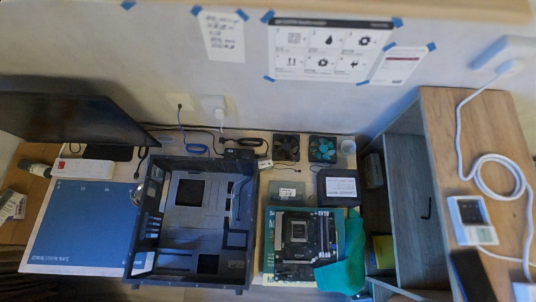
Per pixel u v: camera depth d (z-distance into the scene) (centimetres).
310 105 83.4
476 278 50.9
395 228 82.2
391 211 84.7
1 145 105.4
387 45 56.1
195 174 92.7
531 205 56.1
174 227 86.2
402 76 66.2
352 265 83.6
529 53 52.3
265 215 84.5
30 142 118.0
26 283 113.0
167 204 88.8
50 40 60.1
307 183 94.8
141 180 93.7
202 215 87.8
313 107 84.5
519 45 50.6
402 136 93.6
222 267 82.4
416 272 77.9
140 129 74.2
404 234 81.6
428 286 76.6
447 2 30.7
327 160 95.4
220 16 51.0
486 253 53.4
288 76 69.0
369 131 99.9
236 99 82.1
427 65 61.7
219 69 67.6
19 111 66.6
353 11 31.6
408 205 84.9
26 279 112.0
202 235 85.6
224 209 88.7
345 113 87.2
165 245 84.2
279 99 80.9
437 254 79.8
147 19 52.7
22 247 107.1
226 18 51.4
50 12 52.2
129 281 63.9
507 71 55.3
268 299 131.2
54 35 58.5
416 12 31.2
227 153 94.9
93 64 68.0
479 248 53.0
